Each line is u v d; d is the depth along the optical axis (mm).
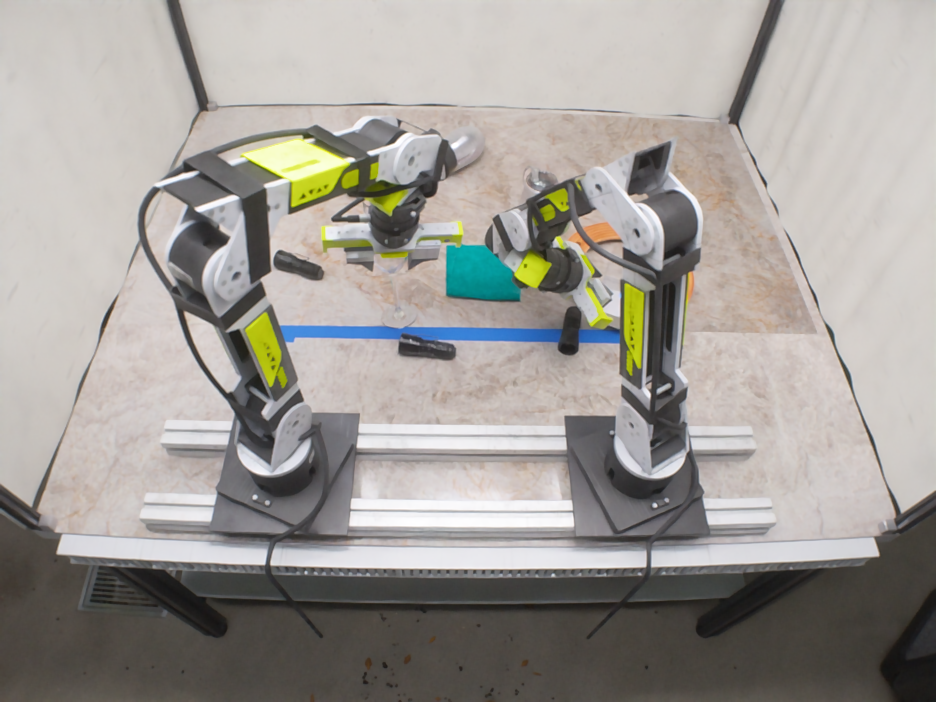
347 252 837
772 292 1144
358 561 840
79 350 979
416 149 674
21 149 813
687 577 1375
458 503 848
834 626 1529
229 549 842
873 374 965
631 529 826
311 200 572
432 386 1004
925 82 821
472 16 1282
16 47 776
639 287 643
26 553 1578
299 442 782
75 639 1459
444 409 980
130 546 837
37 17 814
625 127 1433
